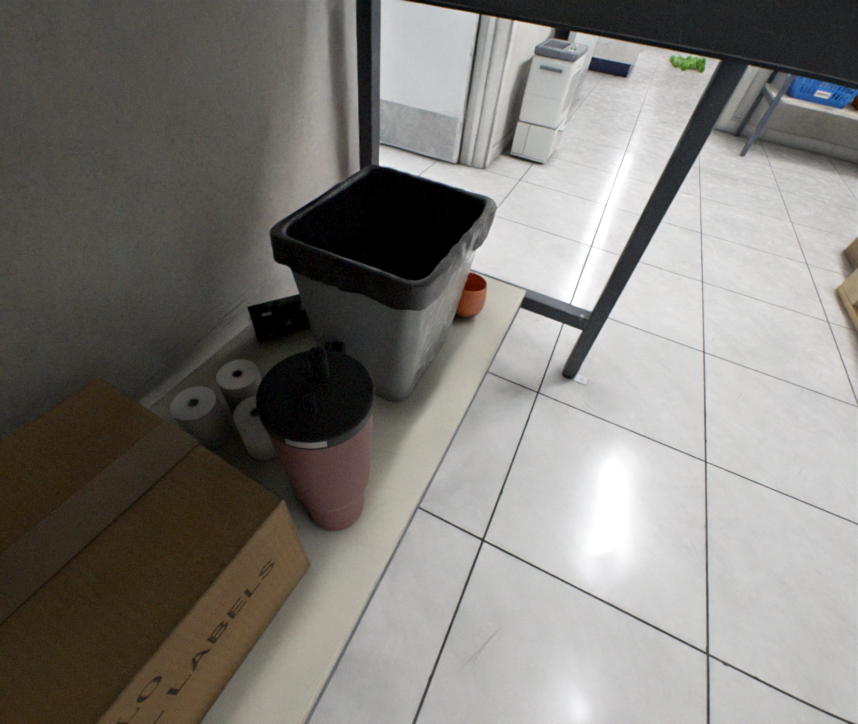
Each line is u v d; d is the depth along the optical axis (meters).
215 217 0.647
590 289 1.329
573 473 0.865
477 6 0.227
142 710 0.290
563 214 1.675
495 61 1.608
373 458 0.610
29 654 0.266
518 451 0.890
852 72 0.181
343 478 0.404
